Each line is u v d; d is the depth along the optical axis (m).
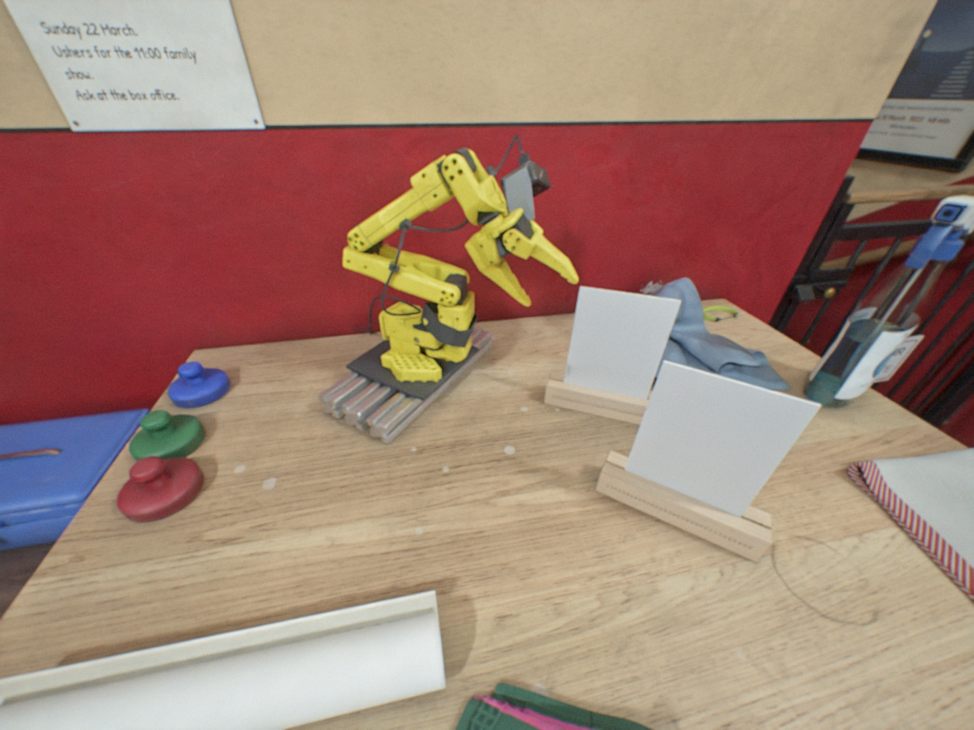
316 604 0.318
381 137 0.509
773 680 0.277
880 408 0.515
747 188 0.657
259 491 0.407
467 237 0.611
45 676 0.256
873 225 0.777
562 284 0.695
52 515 0.450
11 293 0.530
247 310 0.609
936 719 0.260
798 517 0.383
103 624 0.305
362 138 0.506
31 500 0.442
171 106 0.448
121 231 0.513
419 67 0.474
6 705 0.239
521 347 0.635
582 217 0.629
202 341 0.624
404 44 0.459
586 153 0.572
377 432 0.457
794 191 0.678
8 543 0.467
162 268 0.549
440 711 0.263
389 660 0.251
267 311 0.617
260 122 0.472
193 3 0.404
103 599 0.320
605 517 0.383
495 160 0.553
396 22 0.446
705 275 0.747
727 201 0.664
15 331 0.560
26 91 0.420
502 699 0.265
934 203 1.289
